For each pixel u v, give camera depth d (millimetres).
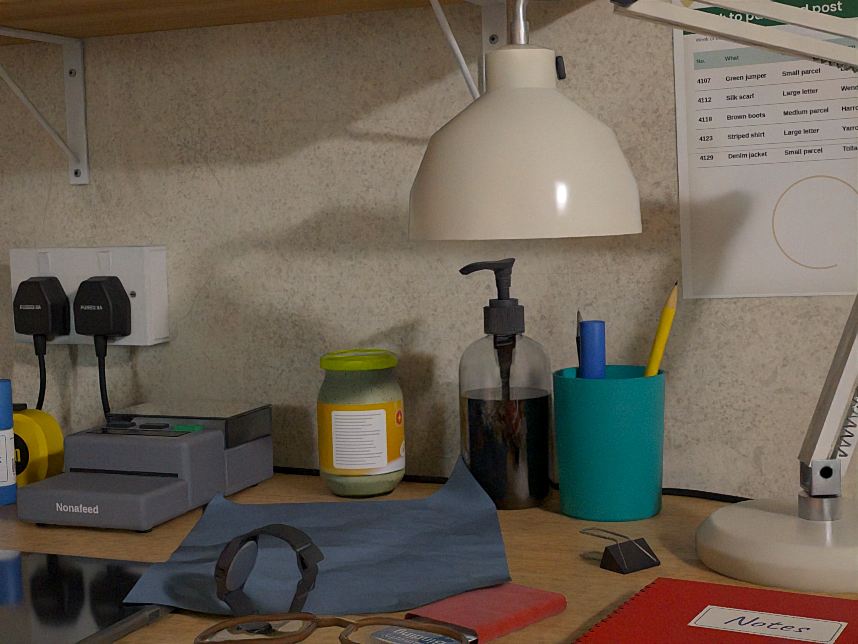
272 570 817
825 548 749
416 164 1079
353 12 1079
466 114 768
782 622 653
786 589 752
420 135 1076
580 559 827
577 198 732
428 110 1071
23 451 1063
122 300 1152
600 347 915
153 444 969
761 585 761
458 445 1088
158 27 1135
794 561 749
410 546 861
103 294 1144
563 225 730
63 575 792
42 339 1183
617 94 1009
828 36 944
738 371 993
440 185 751
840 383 792
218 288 1165
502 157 735
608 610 723
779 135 964
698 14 773
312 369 1135
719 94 978
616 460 912
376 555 847
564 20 1020
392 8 1064
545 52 772
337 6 1045
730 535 786
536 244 1046
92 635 679
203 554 858
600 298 1029
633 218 763
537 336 1053
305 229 1125
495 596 721
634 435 912
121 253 1160
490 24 1038
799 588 748
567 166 734
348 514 962
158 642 691
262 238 1142
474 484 964
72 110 1202
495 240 1059
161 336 1177
